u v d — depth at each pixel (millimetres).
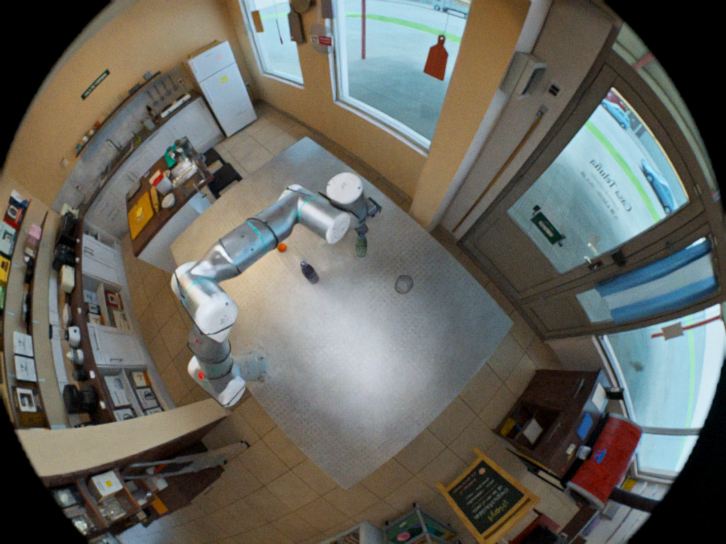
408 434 922
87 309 1155
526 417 1476
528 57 348
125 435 555
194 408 1266
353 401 968
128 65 729
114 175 1494
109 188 1534
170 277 1997
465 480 1265
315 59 1380
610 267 788
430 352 1025
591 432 756
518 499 776
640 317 629
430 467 1495
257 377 933
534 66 356
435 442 1565
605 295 880
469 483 1210
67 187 1025
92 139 1033
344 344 1042
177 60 1269
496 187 1228
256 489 1413
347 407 960
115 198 1708
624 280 687
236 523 1237
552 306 1477
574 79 349
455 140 903
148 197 1208
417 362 1014
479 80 558
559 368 1677
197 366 596
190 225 1245
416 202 1558
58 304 870
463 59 522
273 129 2575
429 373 997
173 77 1446
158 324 1850
